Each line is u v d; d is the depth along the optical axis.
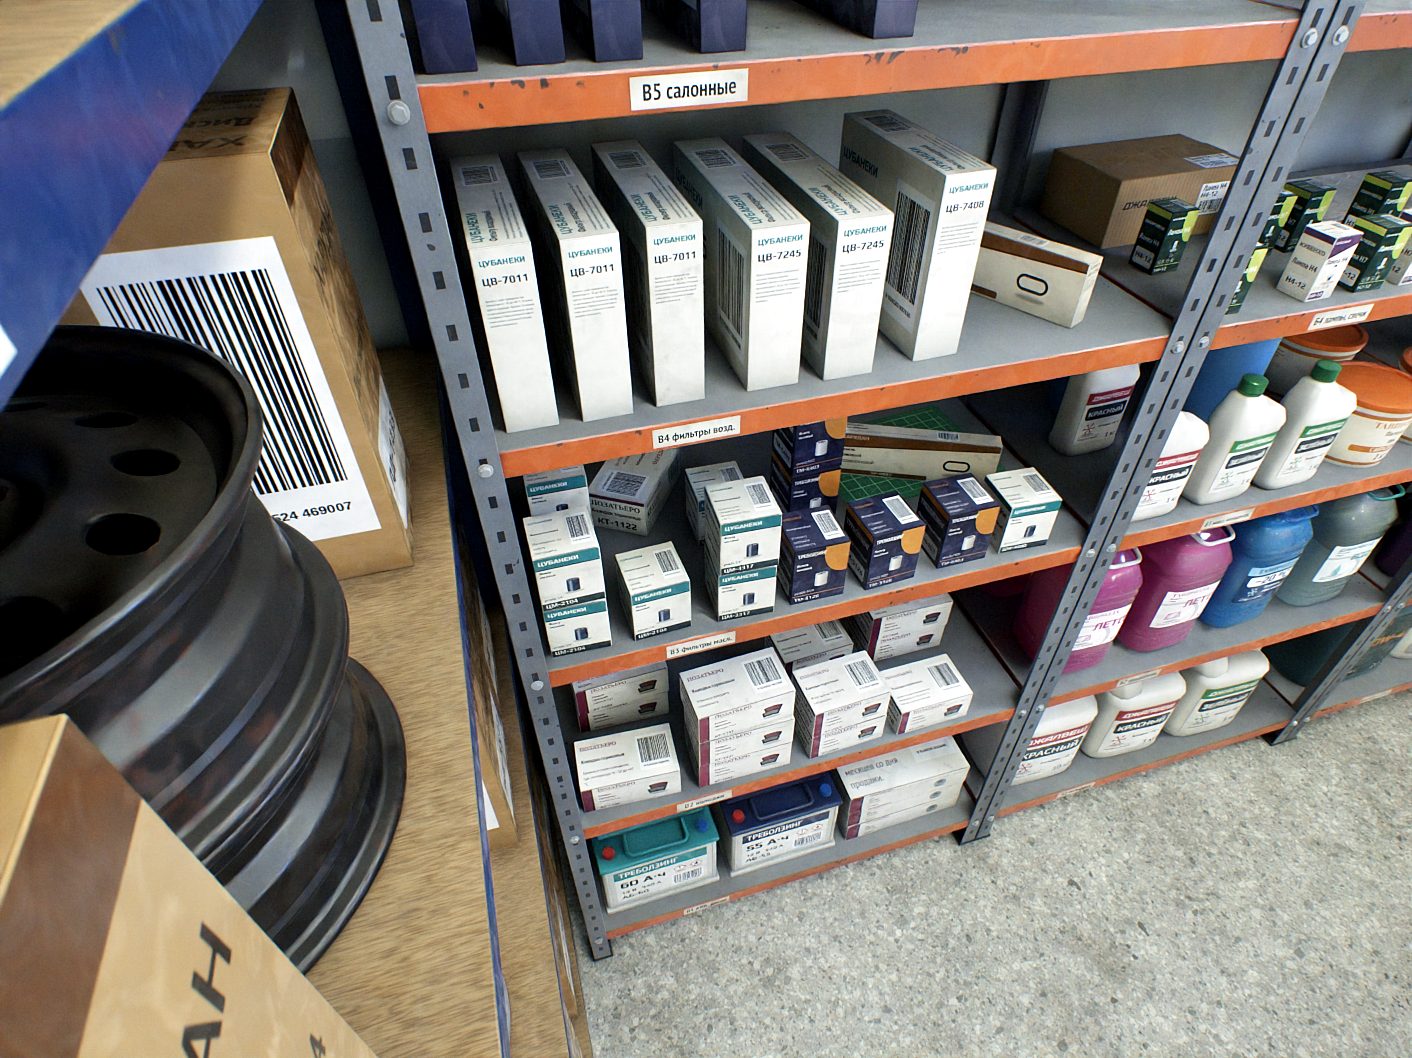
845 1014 1.614
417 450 0.984
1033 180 1.335
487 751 1.032
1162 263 1.130
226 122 0.617
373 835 0.602
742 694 1.304
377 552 0.808
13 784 0.196
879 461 1.351
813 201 0.855
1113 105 1.291
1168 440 1.178
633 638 1.111
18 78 0.170
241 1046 0.269
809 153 0.966
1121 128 1.322
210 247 0.590
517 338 0.788
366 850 0.593
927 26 0.759
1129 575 1.428
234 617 0.459
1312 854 1.858
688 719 1.374
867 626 1.551
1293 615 1.701
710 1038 1.583
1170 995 1.638
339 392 0.690
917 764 1.716
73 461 0.450
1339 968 1.675
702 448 1.443
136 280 0.590
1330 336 1.484
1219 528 1.497
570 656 1.088
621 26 0.641
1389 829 1.903
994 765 1.658
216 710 0.437
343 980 0.537
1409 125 1.496
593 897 1.508
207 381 0.508
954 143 1.252
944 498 1.170
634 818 1.375
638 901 1.660
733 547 1.042
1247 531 1.529
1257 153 0.866
